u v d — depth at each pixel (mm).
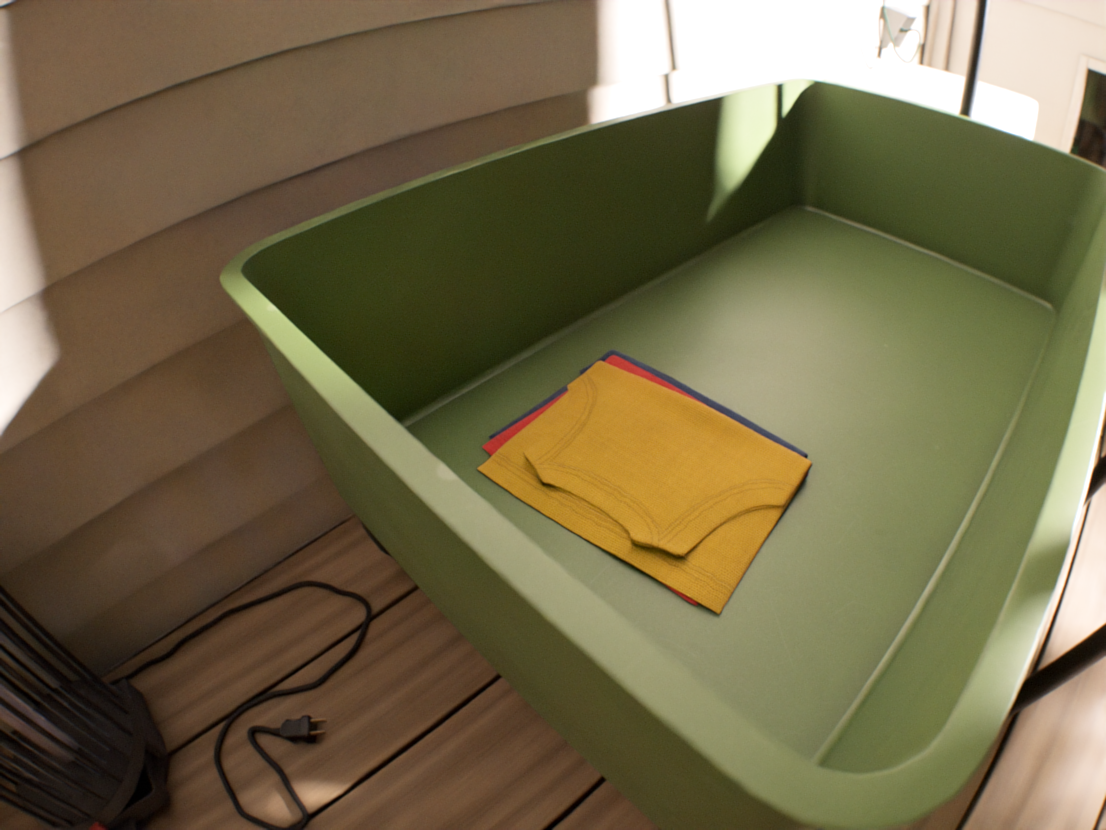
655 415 536
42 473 459
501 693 574
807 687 349
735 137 736
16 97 315
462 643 620
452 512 211
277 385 608
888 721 221
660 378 582
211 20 394
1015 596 163
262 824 462
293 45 450
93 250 415
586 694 238
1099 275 350
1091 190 561
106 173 398
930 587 390
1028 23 1167
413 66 543
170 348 504
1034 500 215
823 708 336
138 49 366
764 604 399
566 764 515
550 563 193
